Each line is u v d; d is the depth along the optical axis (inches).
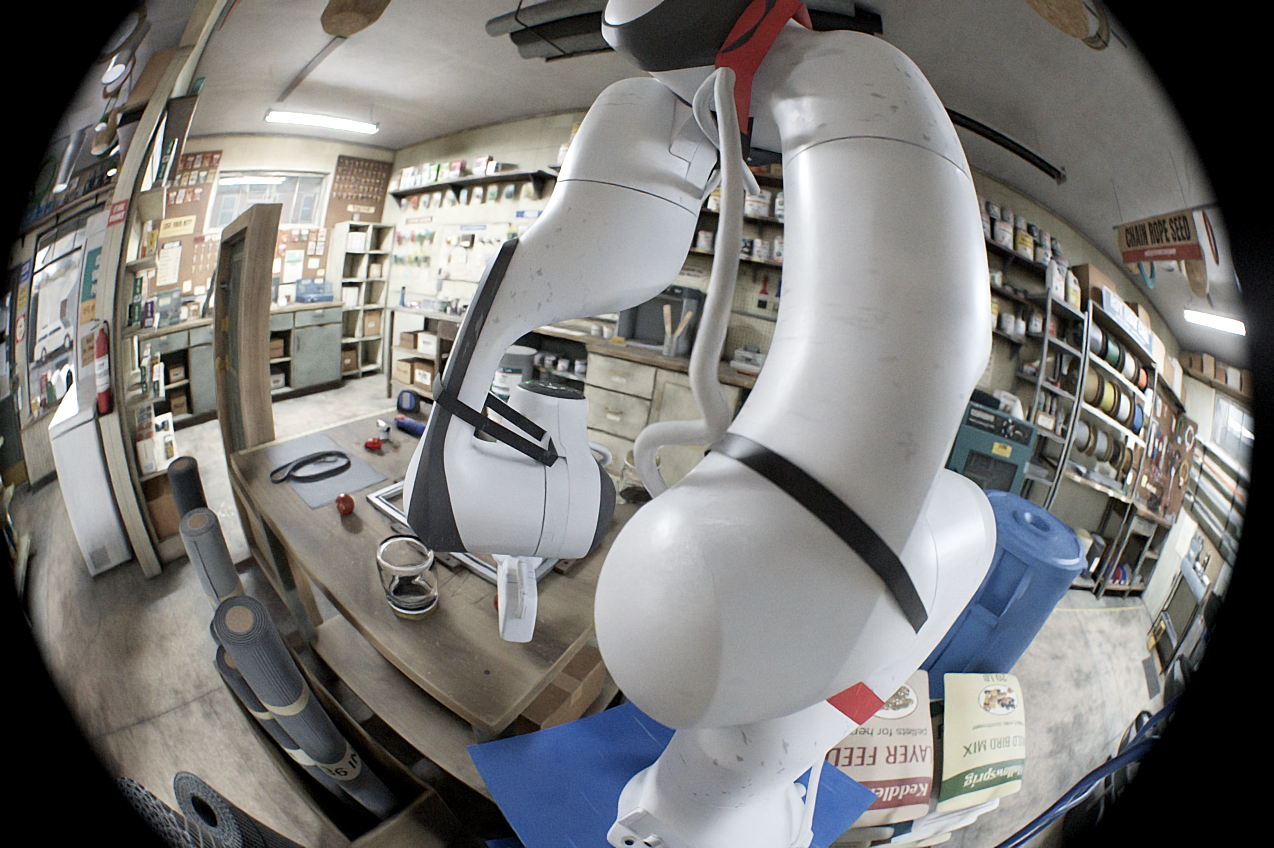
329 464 31.37
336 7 20.93
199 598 34.72
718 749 7.26
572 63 82.84
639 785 10.48
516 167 131.98
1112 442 48.81
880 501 4.52
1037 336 64.39
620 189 9.99
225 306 40.52
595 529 13.61
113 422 21.83
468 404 11.60
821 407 5.27
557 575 25.14
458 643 17.94
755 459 5.40
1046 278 58.24
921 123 4.31
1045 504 63.62
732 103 5.74
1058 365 67.37
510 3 51.05
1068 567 23.14
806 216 6.06
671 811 8.20
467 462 12.30
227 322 39.64
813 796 7.70
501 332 11.13
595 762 13.02
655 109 9.47
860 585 4.39
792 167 6.36
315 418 119.31
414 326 166.63
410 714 30.97
